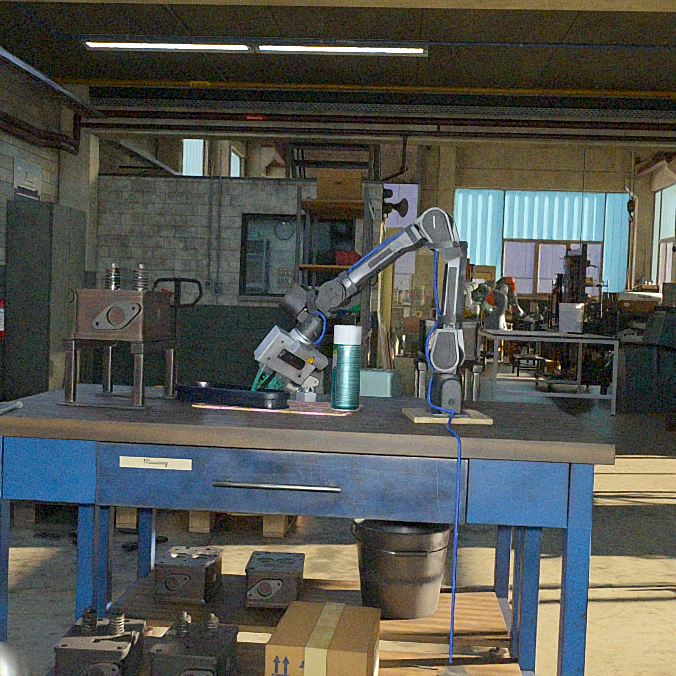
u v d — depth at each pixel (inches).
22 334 355.37
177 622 83.91
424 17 292.01
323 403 85.48
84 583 95.35
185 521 179.13
